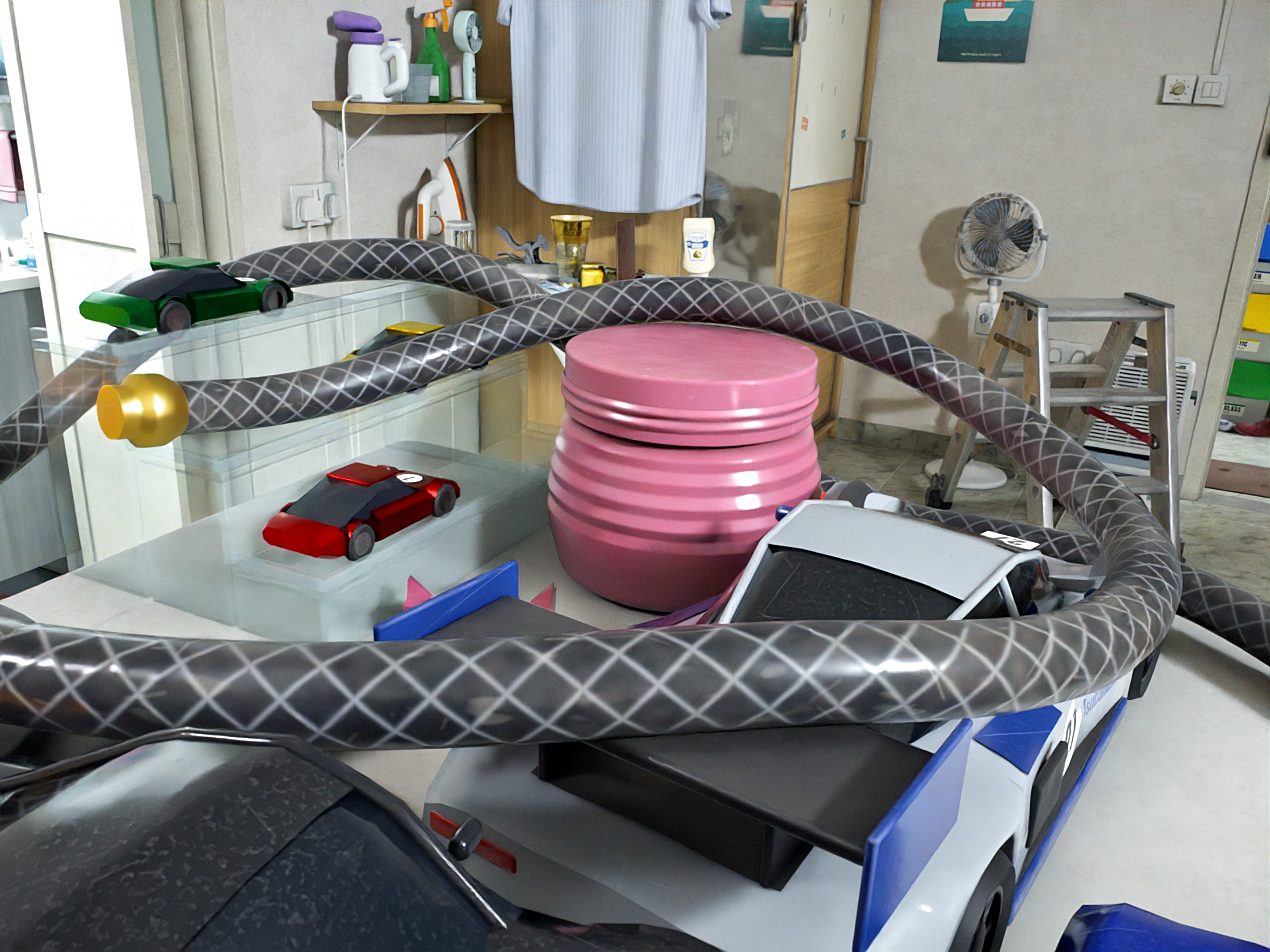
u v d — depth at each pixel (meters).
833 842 0.153
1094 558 0.382
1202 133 3.507
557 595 0.377
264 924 0.106
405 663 0.165
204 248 2.225
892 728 0.220
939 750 0.164
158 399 0.322
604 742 0.174
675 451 0.344
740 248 3.088
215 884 0.108
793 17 3.107
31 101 2.209
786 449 0.355
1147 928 0.190
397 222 2.660
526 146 2.575
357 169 2.500
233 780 0.120
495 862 0.201
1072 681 0.194
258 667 0.166
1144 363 3.570
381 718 0.164
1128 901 0.244
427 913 0.121
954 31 3.740
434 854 0.126
